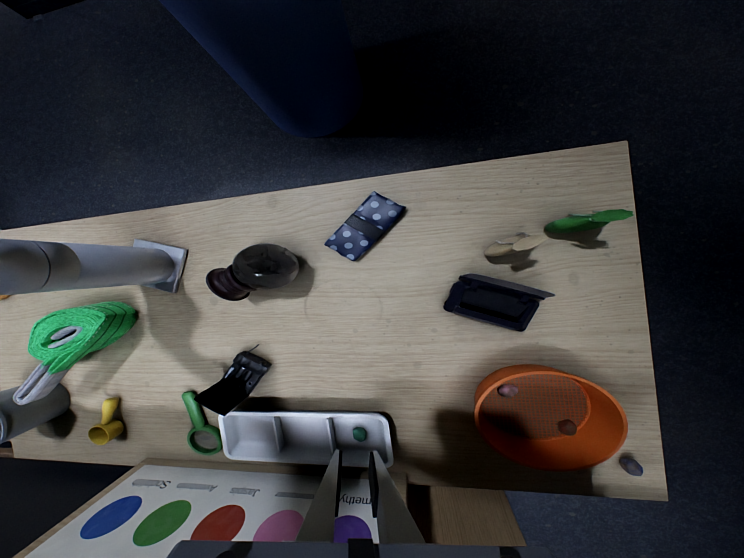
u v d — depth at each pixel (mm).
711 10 908
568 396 388
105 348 537
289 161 1206
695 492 1001
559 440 391
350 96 1017
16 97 1460
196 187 1297
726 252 940
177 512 400
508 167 387
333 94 943
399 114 1109
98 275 371
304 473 458
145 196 1352
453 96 1068
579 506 1076
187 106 1280
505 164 388
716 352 963
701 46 918
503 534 406
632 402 377
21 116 1462
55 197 1454
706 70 920
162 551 344
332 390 456
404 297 425
